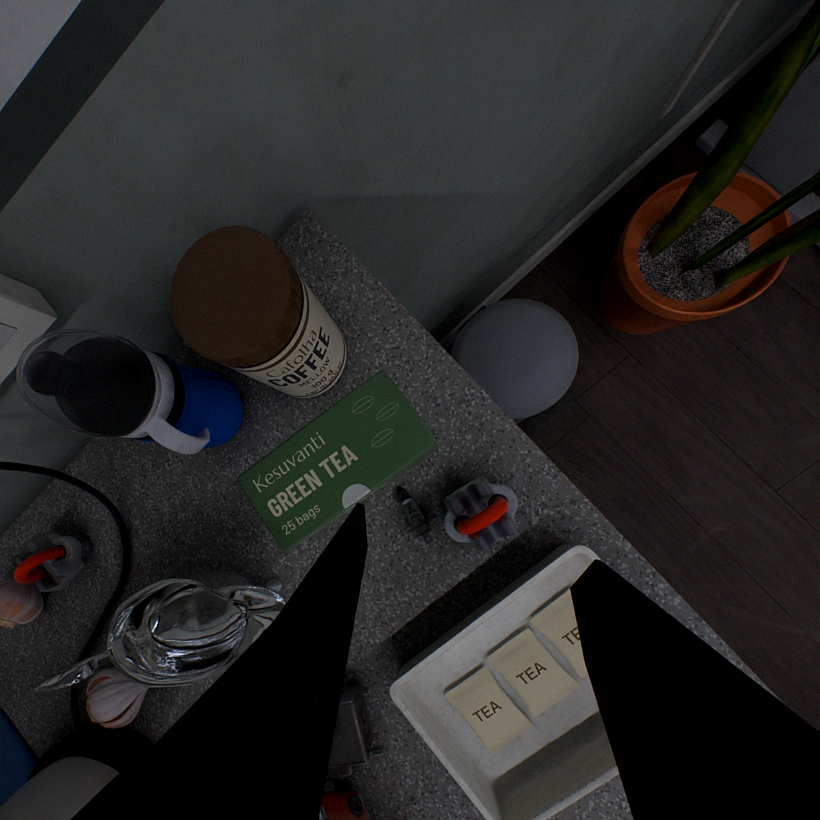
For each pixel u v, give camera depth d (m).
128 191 0.266
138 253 0.306
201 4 0.216
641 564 0.306
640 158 1.038
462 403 0.335
